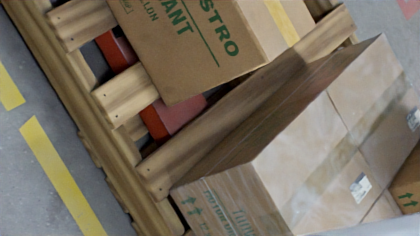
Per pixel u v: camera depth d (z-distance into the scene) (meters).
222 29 1.642
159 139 1.890
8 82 1.696
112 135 1.716
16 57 1.728
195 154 1.840
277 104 1.952
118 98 1.728
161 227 1.759
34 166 1.682
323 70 2.033
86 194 1.751
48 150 1.716
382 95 1.991
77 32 1.702
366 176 1.847
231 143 1.834
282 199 1.623
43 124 1.726
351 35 2.467
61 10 1.690
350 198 1.780
